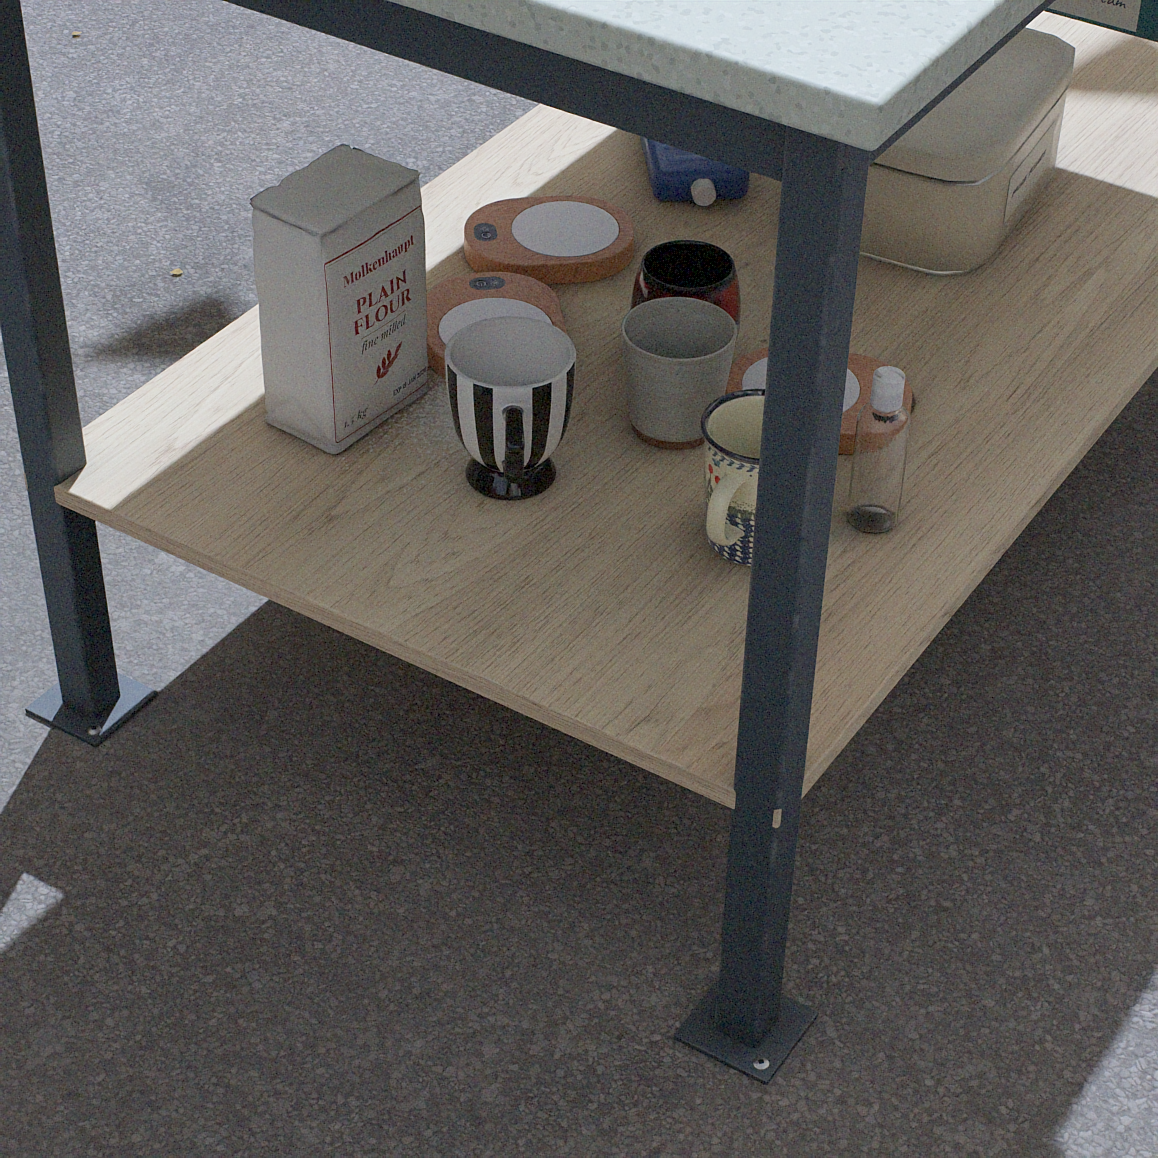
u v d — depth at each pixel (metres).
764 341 1.908
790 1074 1.634
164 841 1.797
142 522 1.713
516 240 1.985
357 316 1.721
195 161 2.597
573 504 1.737
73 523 1.777
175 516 1.719
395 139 2.642
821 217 1.227
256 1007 1.673
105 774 1.852
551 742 1.888
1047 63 2.057
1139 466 2.187
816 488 1.341
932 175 1.932
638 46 1.195
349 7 1.339
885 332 1.921
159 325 2.344
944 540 1.711
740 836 1.530
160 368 2.286
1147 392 2.281
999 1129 1.601
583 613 1.641
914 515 1.733
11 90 1.552
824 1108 1.612
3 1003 1.672
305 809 1.826
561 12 1.211
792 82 1.155
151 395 1.836
